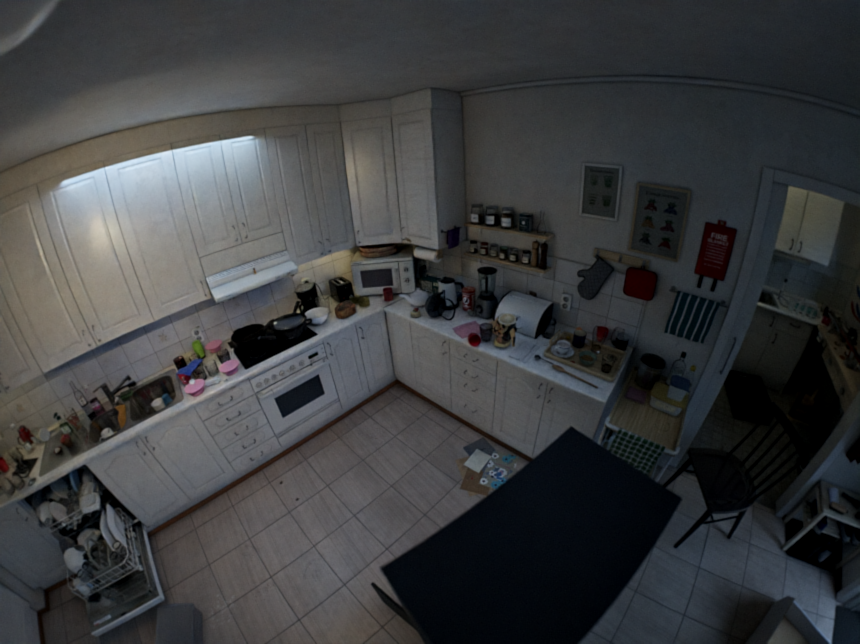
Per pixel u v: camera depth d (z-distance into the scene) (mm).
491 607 524
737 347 1412
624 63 1078
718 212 1249
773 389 2372
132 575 1132
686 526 1523
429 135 1949
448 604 538
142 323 1535
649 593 1233
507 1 652
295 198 2065
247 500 1967
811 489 1123
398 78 1513
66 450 1187
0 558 622
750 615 881
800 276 2176
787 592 869
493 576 586
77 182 1052
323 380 2386
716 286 1384
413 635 1236
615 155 1518
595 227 1779
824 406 1852
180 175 1472
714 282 1380
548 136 1738
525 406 1949
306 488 2091
